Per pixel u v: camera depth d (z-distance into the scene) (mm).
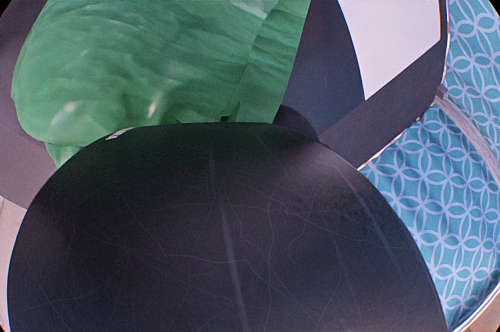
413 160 422
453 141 322
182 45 85
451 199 298
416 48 197
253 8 91
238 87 94
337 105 270
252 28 98
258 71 98
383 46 190
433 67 249
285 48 102
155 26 68
